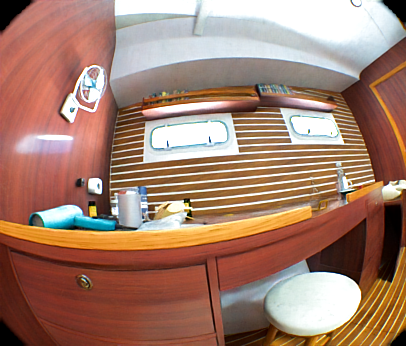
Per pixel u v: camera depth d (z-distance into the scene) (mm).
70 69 302
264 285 625
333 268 482
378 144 829
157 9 428
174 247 190
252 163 932
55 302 104
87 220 284
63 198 383
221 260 214
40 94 205
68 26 147
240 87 1064
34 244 119
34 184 238
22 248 105
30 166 222
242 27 621
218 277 206
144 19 487
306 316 183
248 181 907
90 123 591
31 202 218
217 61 778
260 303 557
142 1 337
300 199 880
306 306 218
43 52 129
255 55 751
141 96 977
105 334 114
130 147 959
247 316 514
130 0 301
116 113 993
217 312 186
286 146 959
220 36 683
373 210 418
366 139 960
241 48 727
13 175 157
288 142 965
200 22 570
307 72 877
